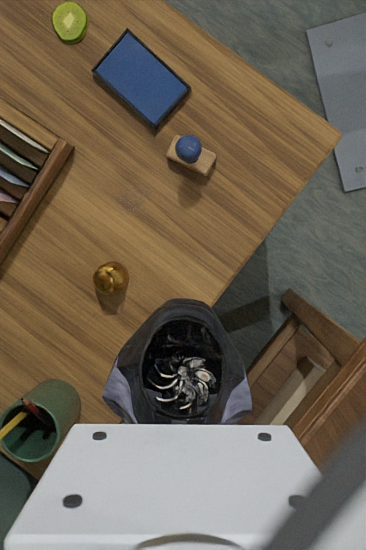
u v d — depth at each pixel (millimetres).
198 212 619
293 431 637
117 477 164
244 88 604
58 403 580
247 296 1345
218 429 211
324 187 1308
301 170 607
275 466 175
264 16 1283
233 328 1354
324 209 1313
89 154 623
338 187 1306
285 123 604
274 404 1103
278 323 1345
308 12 1275
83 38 612
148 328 275
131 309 635
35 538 129
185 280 627
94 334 641
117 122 617
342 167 1289
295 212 1318
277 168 609
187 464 175
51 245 635
